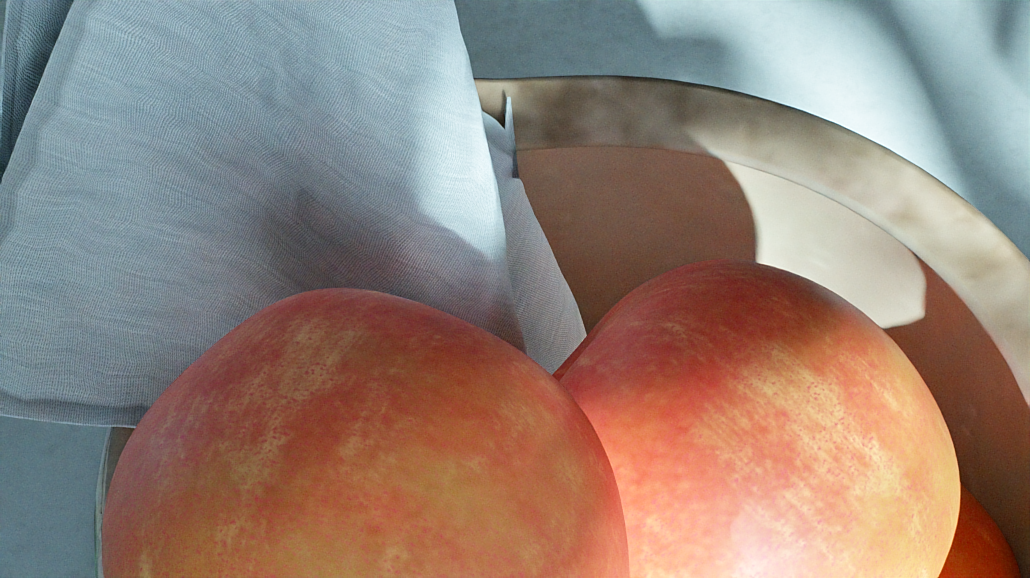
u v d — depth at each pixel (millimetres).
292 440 358
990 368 520
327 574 351
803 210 538
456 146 433
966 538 490
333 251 453
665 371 411
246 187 452
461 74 429
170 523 360
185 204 460
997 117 787
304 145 435
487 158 443
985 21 816
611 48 800
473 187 439
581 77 522
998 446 526
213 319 474
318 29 414
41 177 452
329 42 415
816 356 416
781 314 420
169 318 471
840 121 783
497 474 361
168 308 471
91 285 465
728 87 791
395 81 420
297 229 455
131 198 458
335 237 449
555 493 368
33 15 442
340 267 455
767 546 405
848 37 808
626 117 520
